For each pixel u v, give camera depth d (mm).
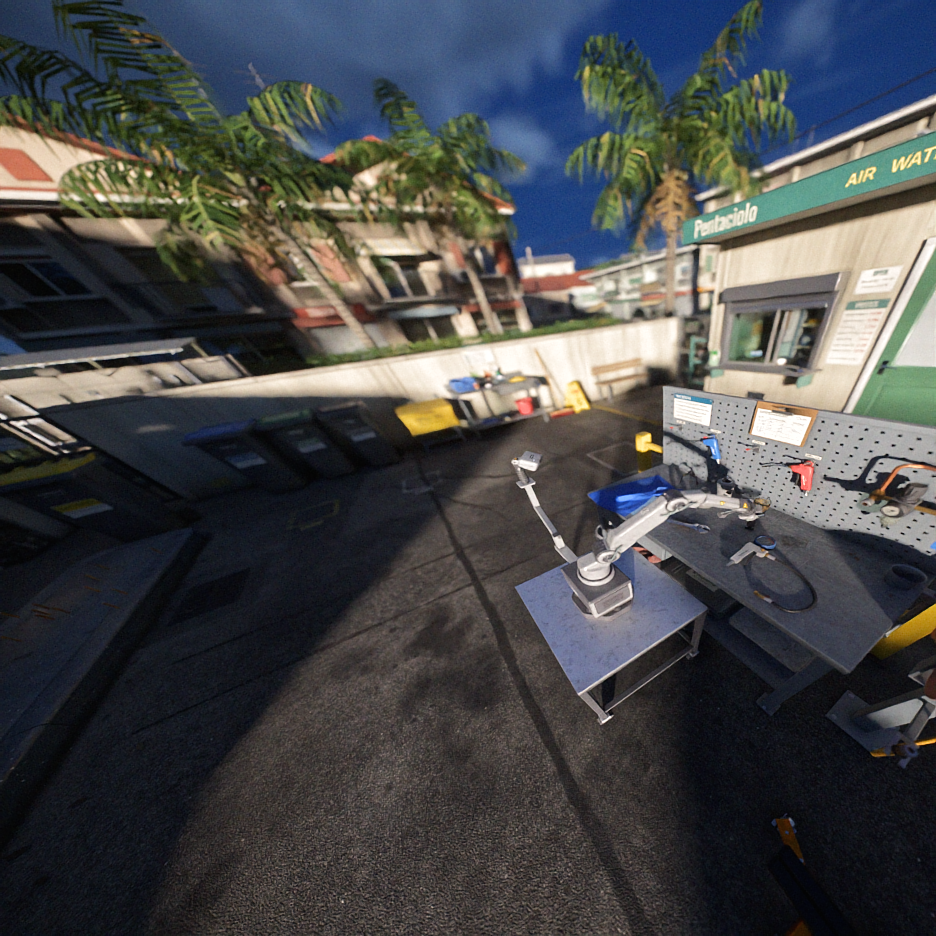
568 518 2566
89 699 1552
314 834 1068
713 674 1391
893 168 1754
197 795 1196
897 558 968
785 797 1031
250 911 935
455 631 1724
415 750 1252
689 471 1450
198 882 997
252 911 935
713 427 1282
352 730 1340
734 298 3096
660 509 824
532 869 951
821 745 1138
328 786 1179
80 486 2474
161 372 3956
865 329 2551
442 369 4238
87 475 2519
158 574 2272
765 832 969
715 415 1238
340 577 2215
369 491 3405
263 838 1072
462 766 1191
